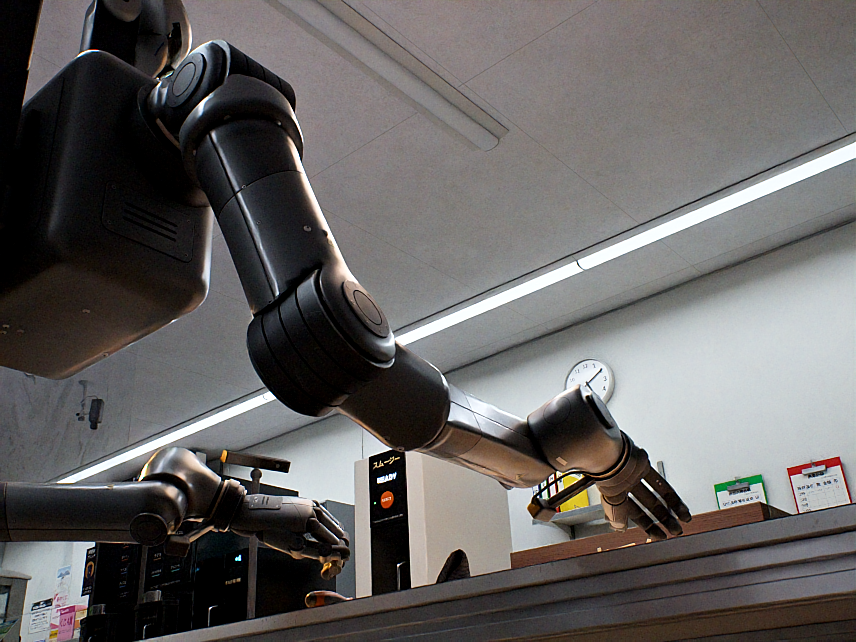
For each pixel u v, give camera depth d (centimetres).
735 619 121.2
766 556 71.3
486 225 381.9
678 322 436.0
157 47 104.1
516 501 468.1
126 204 78.2
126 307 81.3
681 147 337.7
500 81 298.6
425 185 352.1
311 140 322.4
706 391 414.5
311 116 310.2
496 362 507.7
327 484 572.7
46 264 74.5
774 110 320.2
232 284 418.5
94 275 75.9
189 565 297.2
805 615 121.1
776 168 352.4
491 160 339.1
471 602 89.1
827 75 304.2
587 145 333.6
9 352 88.9
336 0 261.5
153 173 80.9
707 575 74.0
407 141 325.8
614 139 331.0
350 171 341.0
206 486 103.1
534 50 285.9
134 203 78.9
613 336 459.2
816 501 364.8
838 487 360.6
